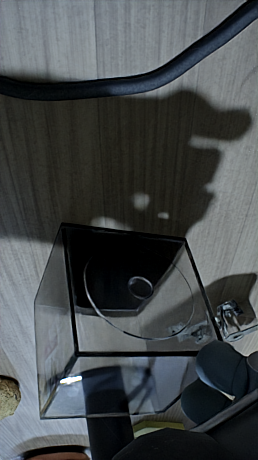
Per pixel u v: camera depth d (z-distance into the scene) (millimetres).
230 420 73
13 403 331
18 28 135
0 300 252
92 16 137
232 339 304
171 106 171
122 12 137
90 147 179
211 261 262
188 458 57
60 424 454
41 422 438
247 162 203
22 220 204
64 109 162
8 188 187
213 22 146
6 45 138
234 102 175
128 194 205
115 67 153
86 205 205
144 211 216
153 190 206
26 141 170
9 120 161
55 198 197
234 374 129
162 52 152
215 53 156
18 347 300
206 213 226
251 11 138
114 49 147
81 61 149
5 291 246
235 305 307
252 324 295
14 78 148
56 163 182
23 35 137
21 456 536
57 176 188
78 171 188
